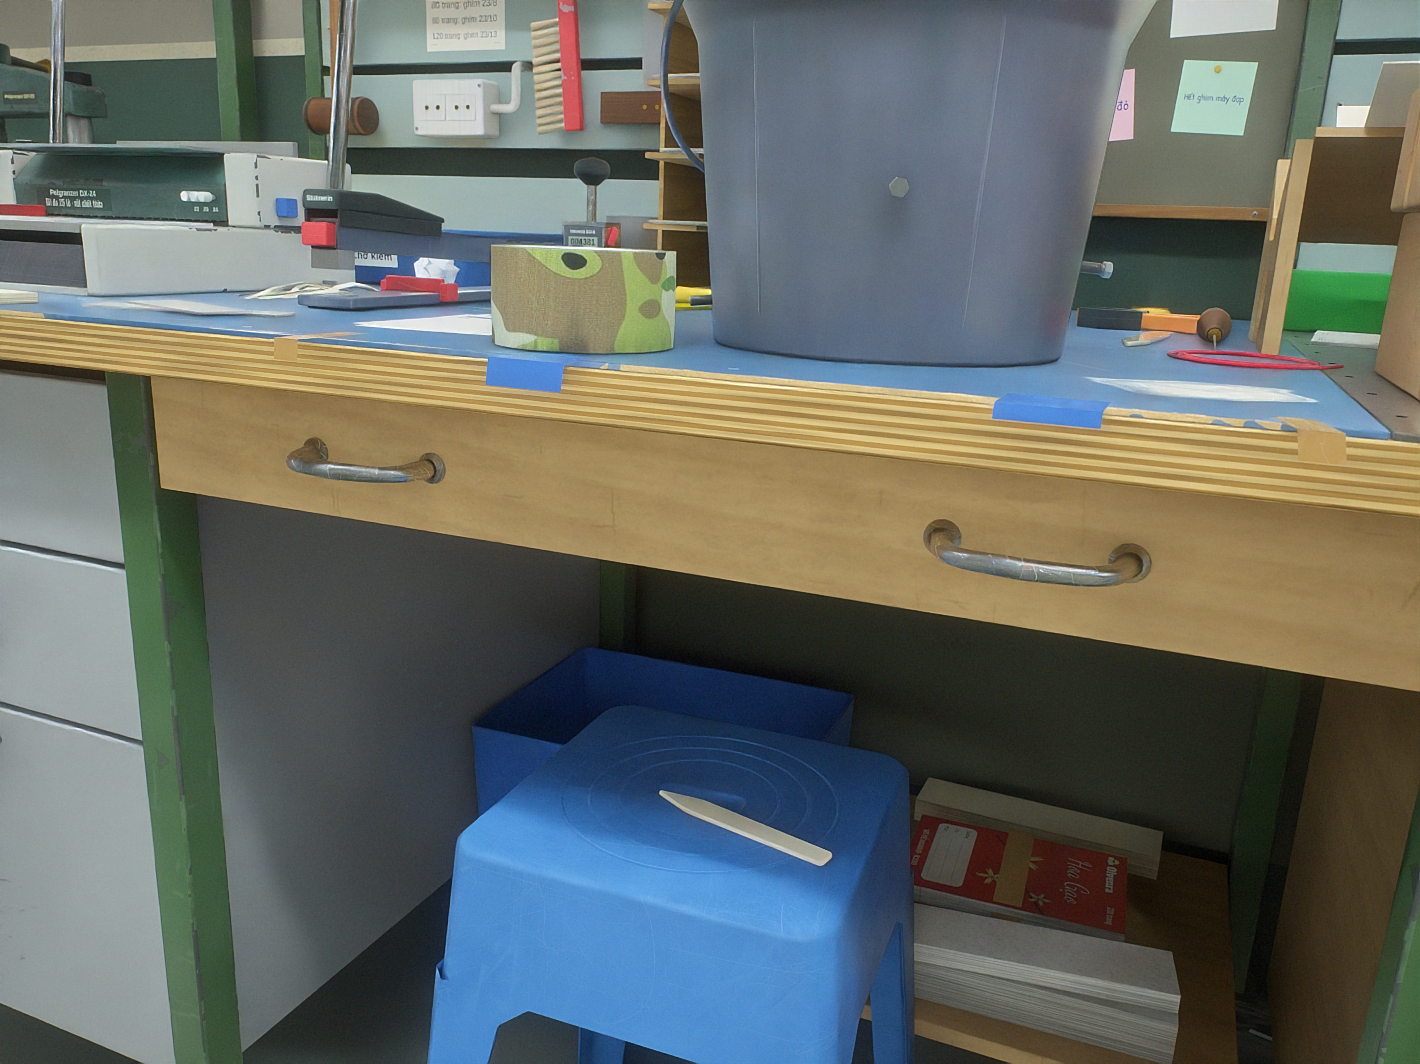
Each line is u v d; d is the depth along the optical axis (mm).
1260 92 1217
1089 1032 1059
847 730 1438
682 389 596
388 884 1233
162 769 892
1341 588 533
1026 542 587
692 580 1666
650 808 860
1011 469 537
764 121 643
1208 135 1246
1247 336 1017
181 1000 950
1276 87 1210
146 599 855
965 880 1236
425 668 1243
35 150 1222
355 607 1118
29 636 928
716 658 1680
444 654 1273
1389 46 1189
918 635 1546
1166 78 1249
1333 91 1181
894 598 623
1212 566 554
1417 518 514
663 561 675
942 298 639
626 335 653
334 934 1158
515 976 794
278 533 1005
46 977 1030
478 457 711
